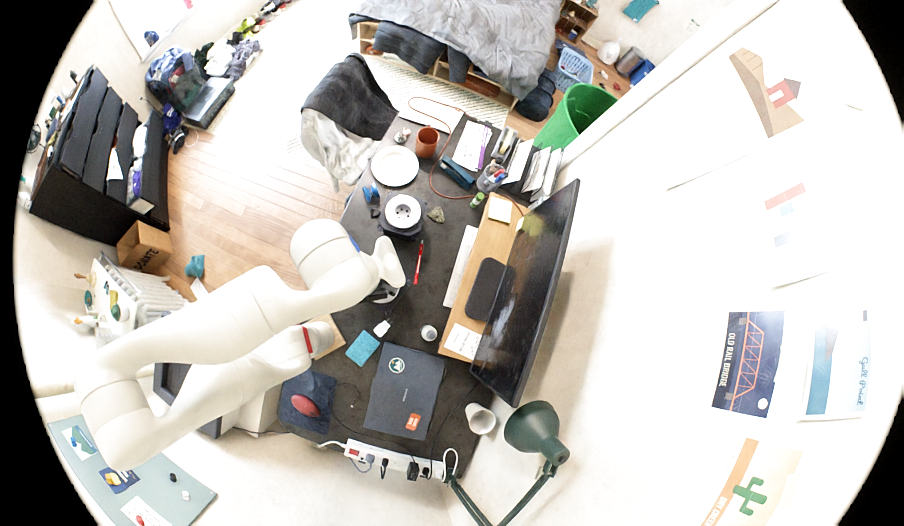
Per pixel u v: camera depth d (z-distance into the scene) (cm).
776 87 18.4
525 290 59.8
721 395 22.8
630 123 65.6
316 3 175.4
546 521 38.5
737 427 18.2
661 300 41.0
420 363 81.2
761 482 10.1
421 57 160.9
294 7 168.7
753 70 22.7
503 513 51.5
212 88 123.1
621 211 60.9
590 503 32.9
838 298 9.5
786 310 17.4
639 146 59.5
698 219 37.1
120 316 43.6
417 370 80.6
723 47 29.7
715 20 29.0
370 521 58.3
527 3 160.8
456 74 166.6
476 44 147.1
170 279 112.1
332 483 70.9
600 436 40.5
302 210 148.4
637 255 51.1
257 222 138.9
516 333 55.0
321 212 151.6
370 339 79.2
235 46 134.2
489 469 69.2
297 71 161.0
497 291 78.0
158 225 102.8
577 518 32.8
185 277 116.9
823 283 12.3
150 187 83.7
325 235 25.3
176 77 89.2
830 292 10.9
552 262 52.7
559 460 38.9
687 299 35.4
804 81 11.7
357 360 76.9
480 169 100.8
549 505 40.9
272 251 139.4
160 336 12.3
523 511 46.1
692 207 39.1
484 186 94.9
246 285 19.1
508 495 54.4
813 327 12.5
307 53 164.8
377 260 43.3
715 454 19.0
